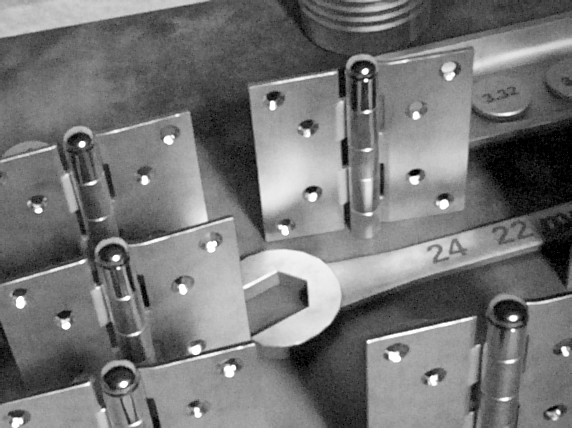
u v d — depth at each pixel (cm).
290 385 46.0
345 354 46.7
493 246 48.5
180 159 46.3
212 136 57.1
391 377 37.3
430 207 50.8
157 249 40.5
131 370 35.8
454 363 37.3
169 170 46.6
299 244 51.2
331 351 46.9
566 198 50.7
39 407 36.7
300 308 48.7
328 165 48.5
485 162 53.0
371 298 47.9
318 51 60.5
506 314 35.1
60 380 44.1
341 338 47.2
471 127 54.3
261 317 48.6
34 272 40.0
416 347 36.4
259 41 61.8
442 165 49.1
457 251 48.5
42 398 36.4
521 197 51.2
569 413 40.5
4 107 61.2
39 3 67.4
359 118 45.8
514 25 56.7
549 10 60.0
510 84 55.3
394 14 57.6
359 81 44.5
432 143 48.1
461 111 47.0
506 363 36.5
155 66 61.7
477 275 48.5
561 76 55.2
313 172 48.8
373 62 44.4
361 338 47.1
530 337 37.1
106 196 46.1
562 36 57.0
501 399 37.9
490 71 56.8
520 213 50.5
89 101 60.4
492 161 53.0
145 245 40.2
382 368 36.9
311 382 46.0
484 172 52.6
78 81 61.8
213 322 44.0
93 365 44.0
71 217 47.2
